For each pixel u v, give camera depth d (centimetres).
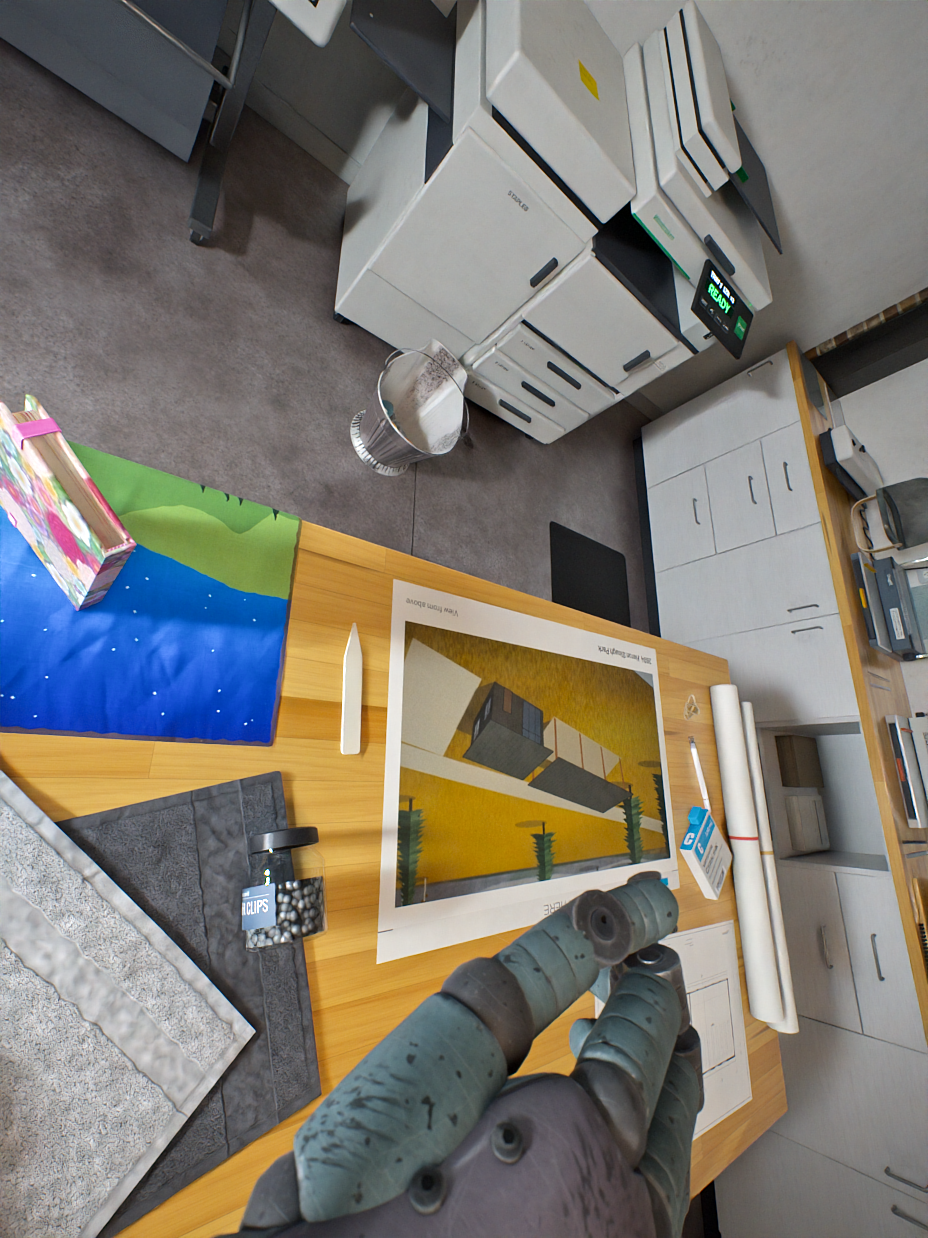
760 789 110.3
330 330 185.5
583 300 167.5
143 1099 40.7
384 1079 9.7
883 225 220.7
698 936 93.5
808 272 241.0
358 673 60.8
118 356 138.3
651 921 13.9
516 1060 11.0
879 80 175.8
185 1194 41.7
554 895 73.6
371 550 66.3
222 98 147.1
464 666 72.0
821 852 235.0
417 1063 9.9
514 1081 10.4
